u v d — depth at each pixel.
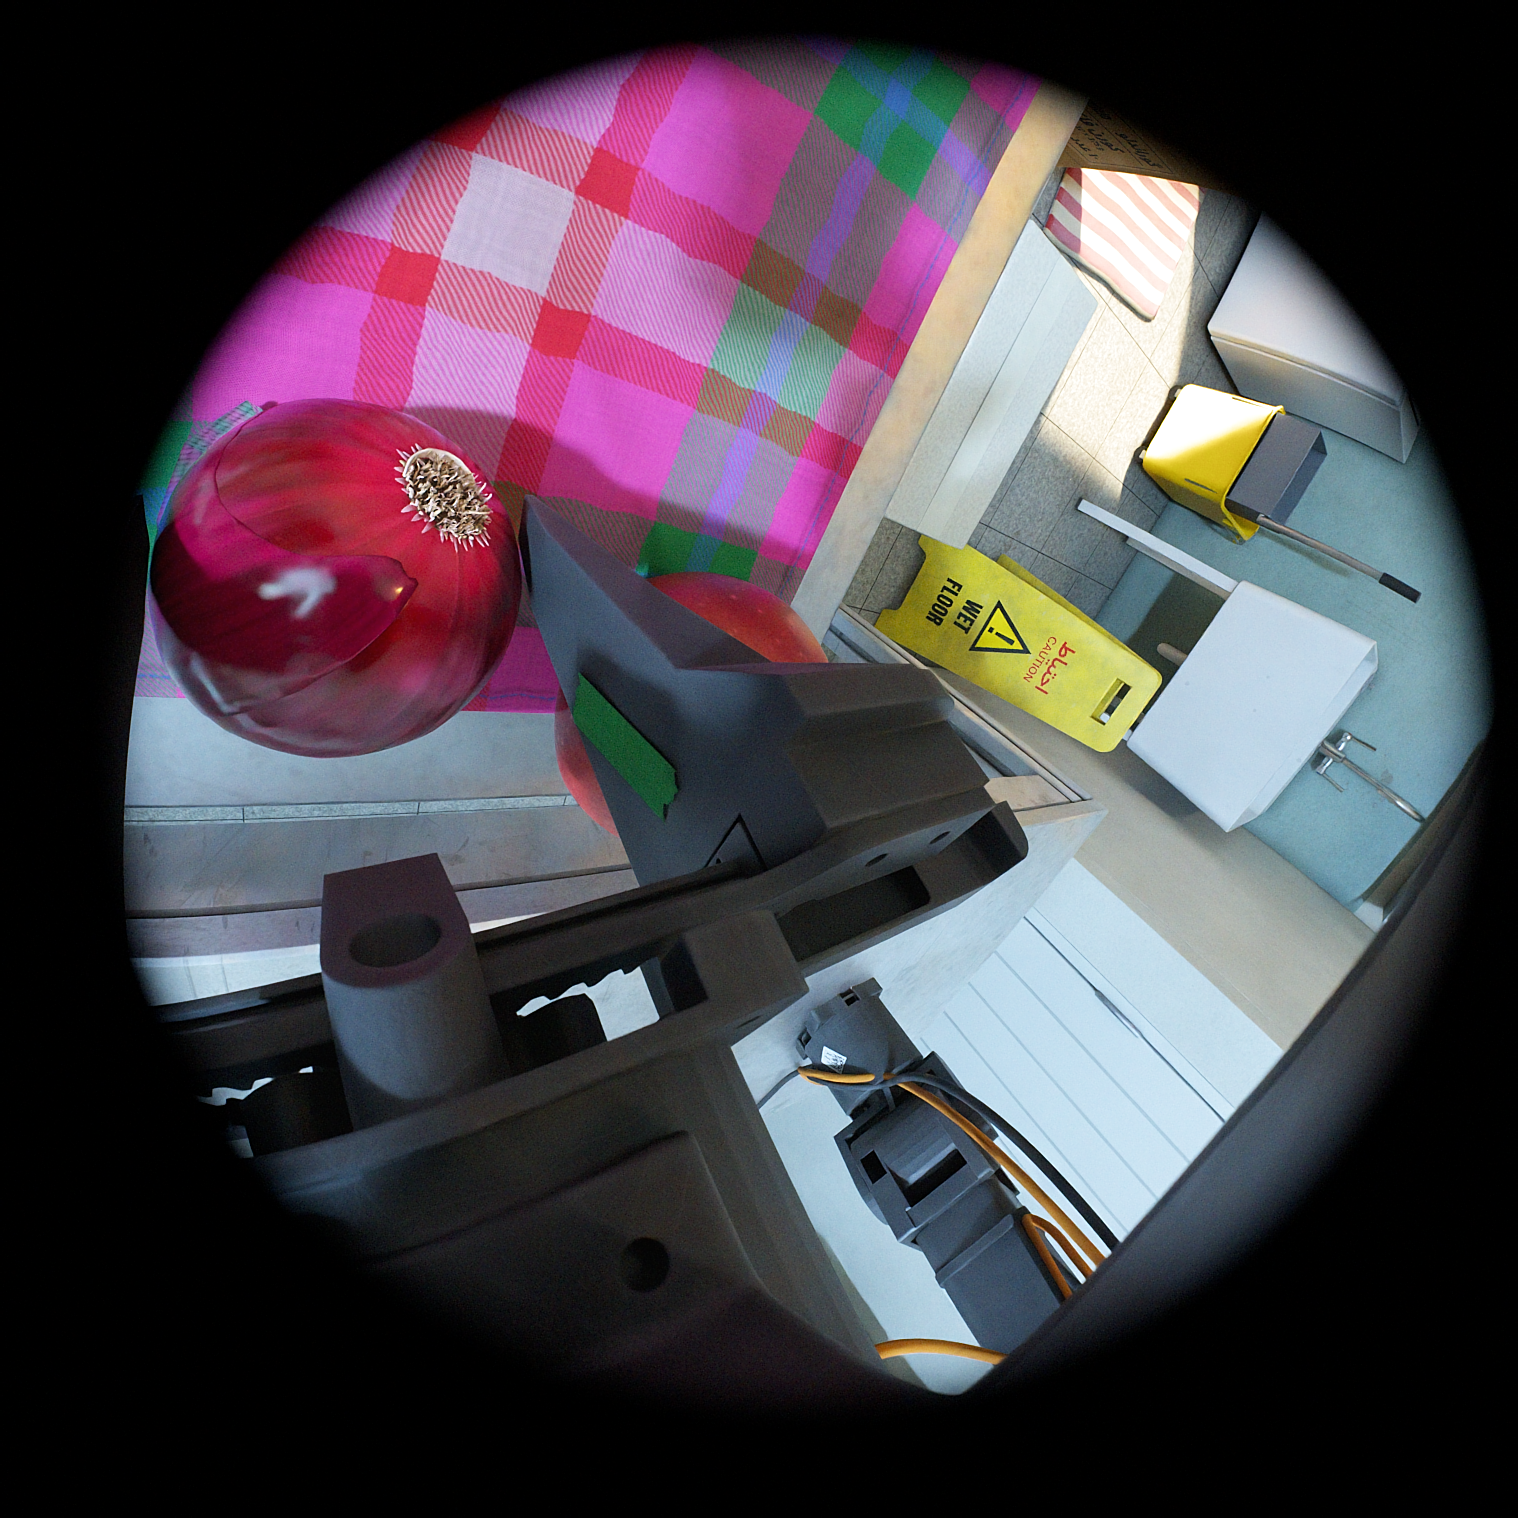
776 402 0.164
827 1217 1.519
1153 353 1.521
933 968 0.479
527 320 0.121
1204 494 1.581
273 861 0.160
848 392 0.174
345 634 0.081
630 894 0.071
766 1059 0.391
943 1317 1.229
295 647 0.079
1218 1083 0.883
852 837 0.067
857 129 0.128
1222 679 1.430
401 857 0.183
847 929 0.085
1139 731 1.585
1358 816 1.609
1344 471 1.624
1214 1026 0.897
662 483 0.161
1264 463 1.447
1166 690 1.535
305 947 0.144
